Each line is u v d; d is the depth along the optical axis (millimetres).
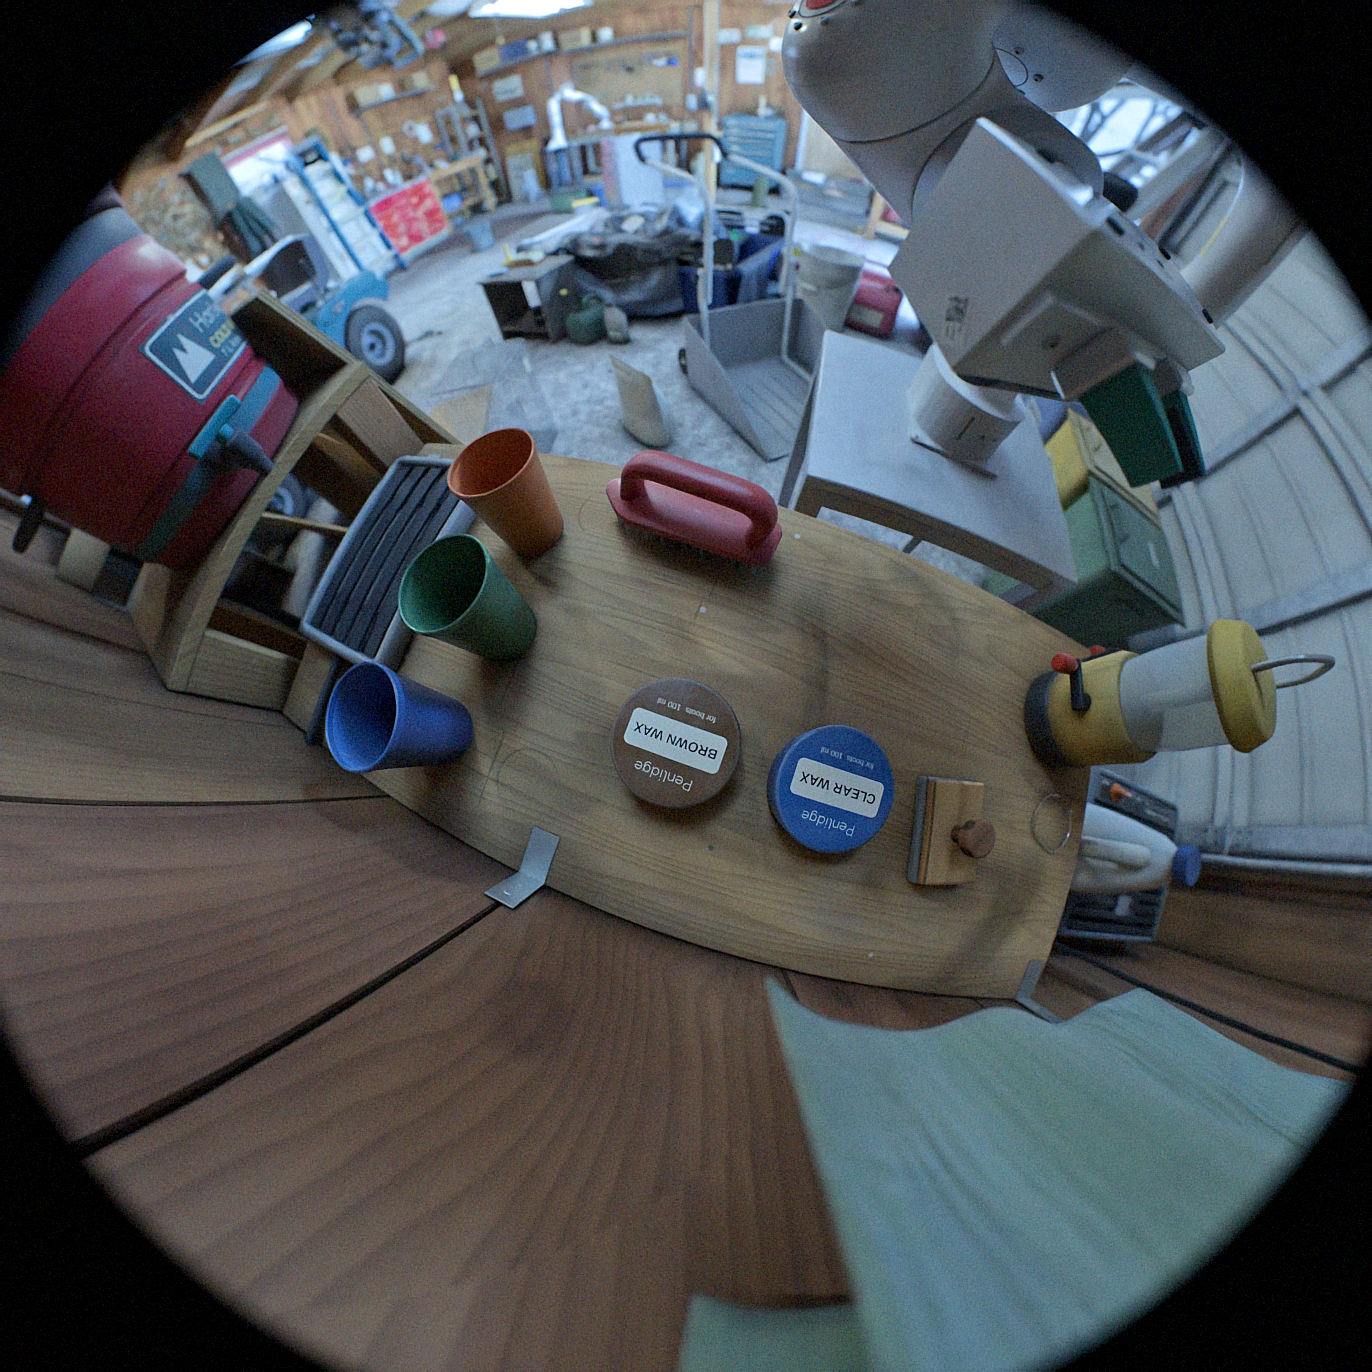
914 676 289
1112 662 191
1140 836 246
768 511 239
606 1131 76
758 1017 173
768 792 264
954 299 58
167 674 158
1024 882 245
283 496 1067
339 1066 55
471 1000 116
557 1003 138
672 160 2011
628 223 1118
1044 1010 190
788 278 947
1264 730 74
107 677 96
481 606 209
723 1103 102
